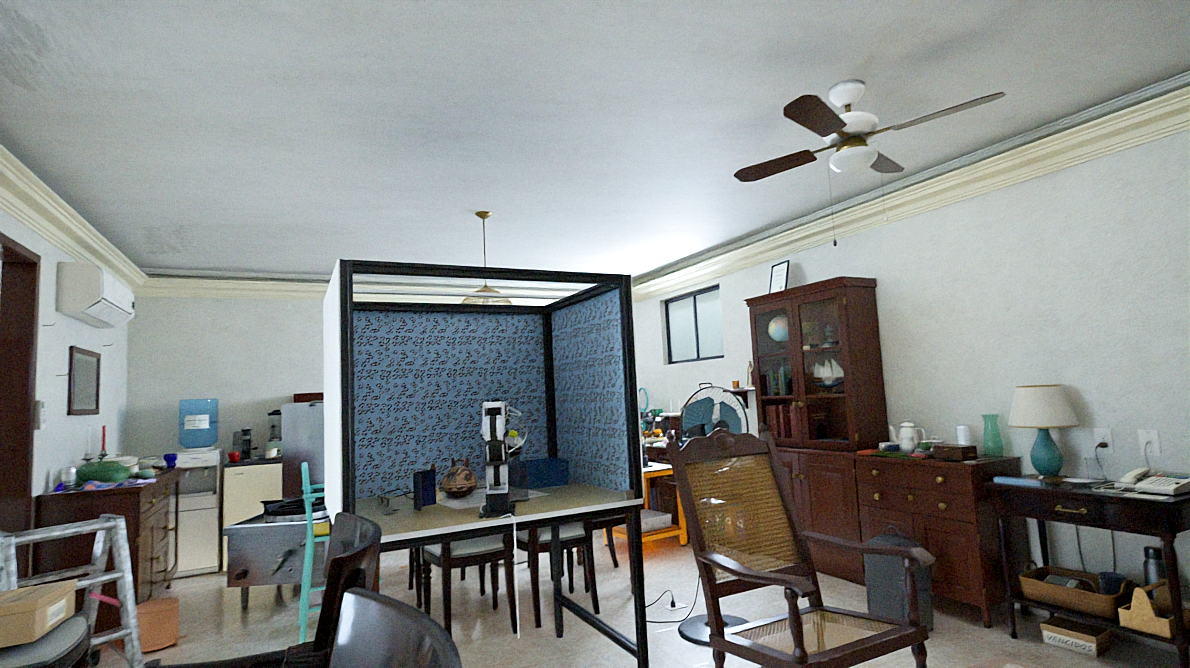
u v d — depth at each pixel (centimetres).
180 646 323.7
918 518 322.5
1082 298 291.2
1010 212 320.3
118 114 242.5
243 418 520.2
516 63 220.1
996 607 320.6
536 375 323.4
